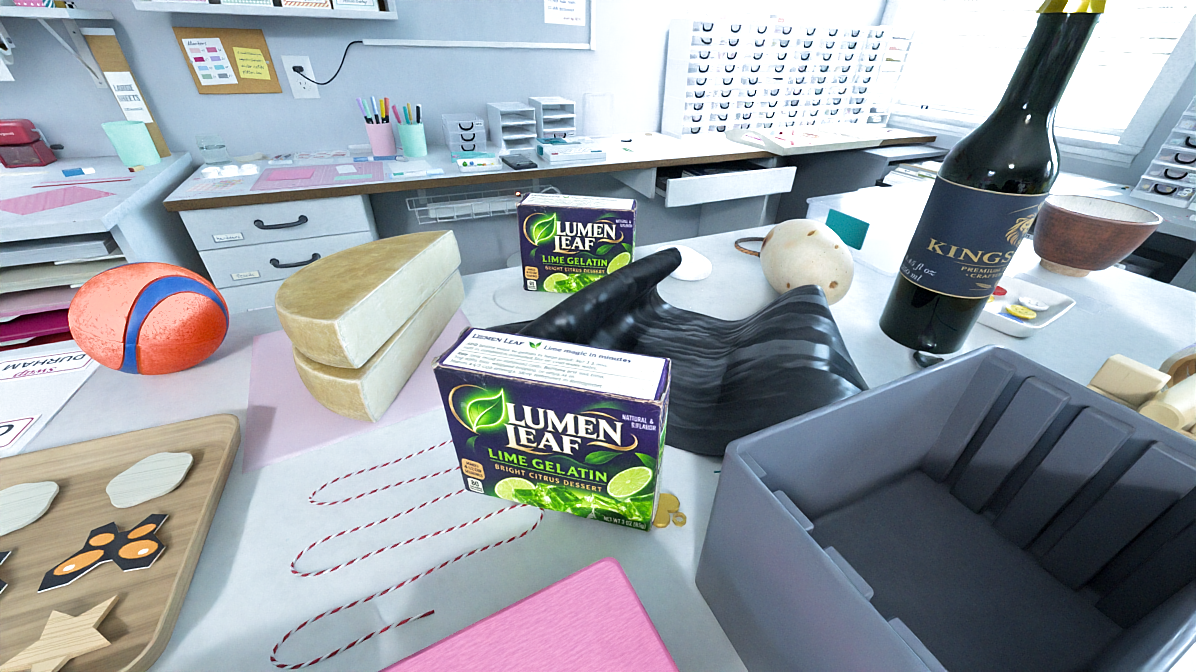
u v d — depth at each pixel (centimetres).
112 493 19.4
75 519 18.7
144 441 21.5
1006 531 19.0
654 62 179.2
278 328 31.2
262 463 21.6
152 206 108.0
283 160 131.7
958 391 19.0
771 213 247.3
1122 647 12.9
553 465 17.8
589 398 15.5
